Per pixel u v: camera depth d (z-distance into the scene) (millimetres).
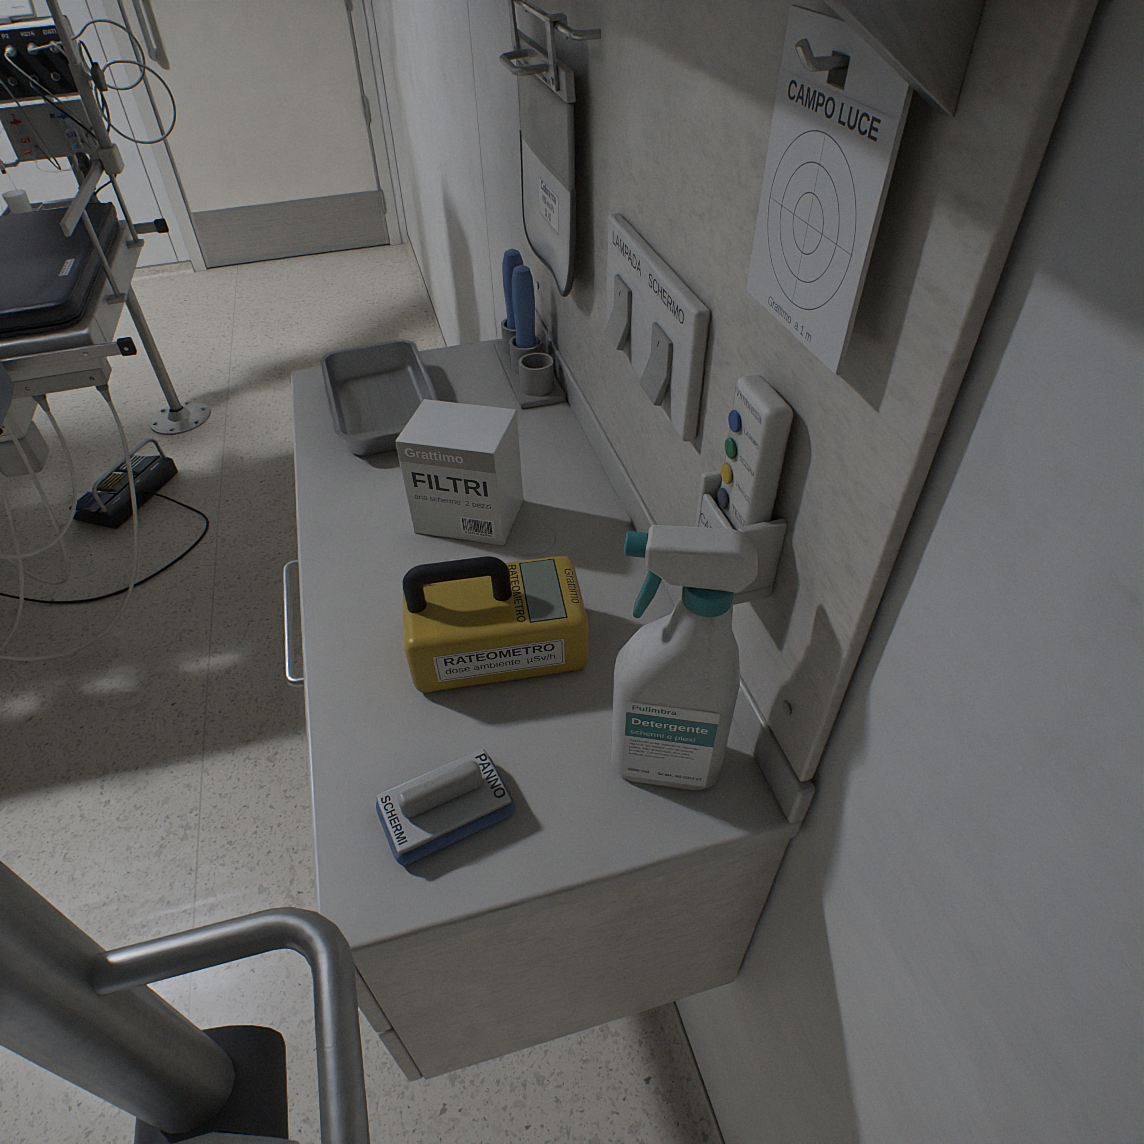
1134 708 312
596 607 820
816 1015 715
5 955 214
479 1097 1278
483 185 1526
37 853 1596
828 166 381
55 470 2567
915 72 303
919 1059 542
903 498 410
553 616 710
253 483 2494
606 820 646
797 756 605
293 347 3141
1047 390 323
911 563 440
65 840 1617
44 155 2096
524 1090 1285
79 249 1666
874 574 451
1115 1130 366
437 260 2697
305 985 1408
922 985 519
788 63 396
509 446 852
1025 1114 434
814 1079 752
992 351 348
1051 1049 402
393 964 630
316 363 3043
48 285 1533
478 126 1451
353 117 3467
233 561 2231
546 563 761
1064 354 311
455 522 882
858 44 342
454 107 1671
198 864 1577
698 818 646
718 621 531
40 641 2021
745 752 690
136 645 2006
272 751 1770
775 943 784
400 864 621
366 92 3408
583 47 746
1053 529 335
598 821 645
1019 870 401
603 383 923
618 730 629
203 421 2752
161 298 3504
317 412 1101
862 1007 616
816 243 404
